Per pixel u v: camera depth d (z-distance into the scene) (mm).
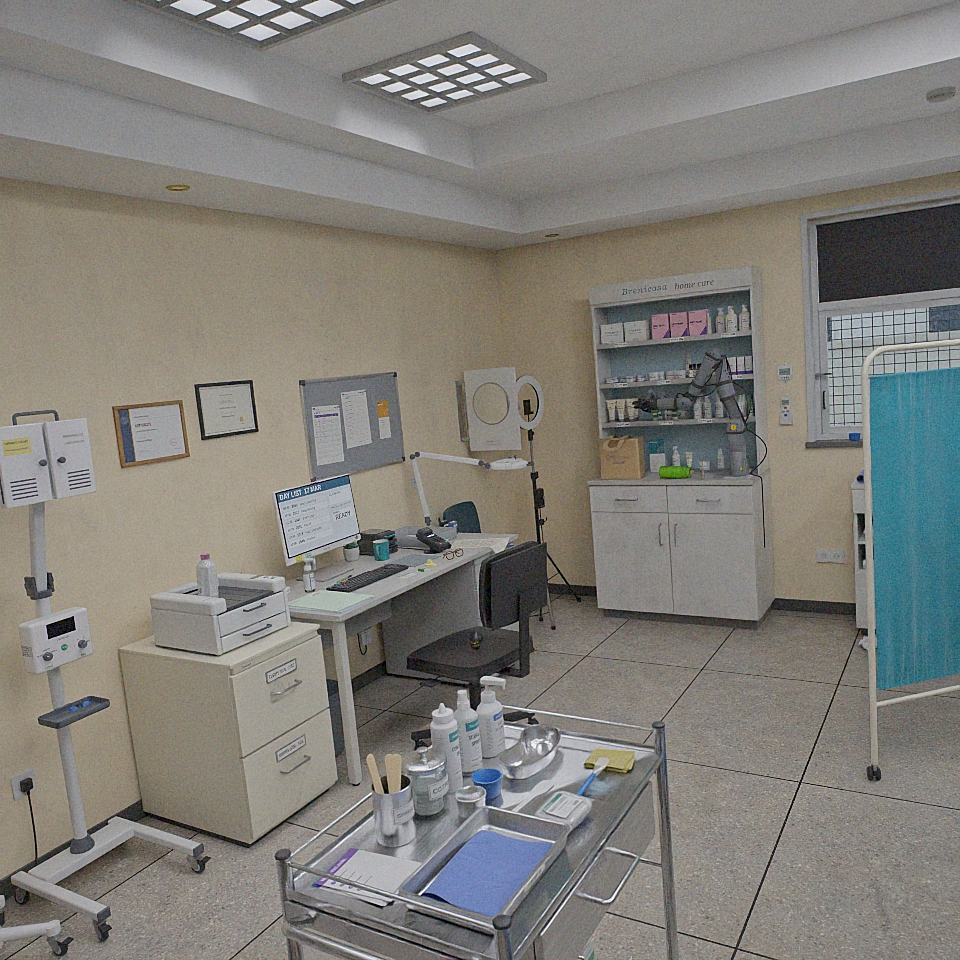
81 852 2892
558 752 1753
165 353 3445
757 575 4789
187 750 3112
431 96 3595
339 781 3485
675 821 2969
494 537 4529
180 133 2958
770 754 3389
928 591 3085
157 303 3413
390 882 1349
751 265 4957
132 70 2547
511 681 4413
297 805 3193
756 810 2993
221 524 3693
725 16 3051
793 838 2806
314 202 3721
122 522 3267
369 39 2972
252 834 2999
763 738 3531
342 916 1288
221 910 2693
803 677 4127
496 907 1260
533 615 5504
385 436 4697
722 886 2590
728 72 3542
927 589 3083
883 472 2976
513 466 4608
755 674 4217
